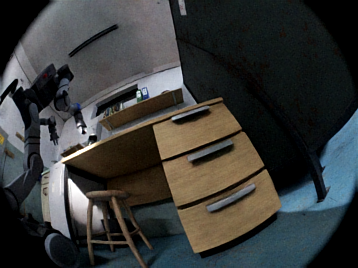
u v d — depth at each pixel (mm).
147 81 2042
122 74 2200
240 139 483
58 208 420
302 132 253
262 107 458
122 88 2096
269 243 166
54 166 653
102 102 2079
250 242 246
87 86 2000
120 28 1311
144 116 1534
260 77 387
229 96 727
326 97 109
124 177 1050
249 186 342
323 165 275
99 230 607
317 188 156
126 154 760
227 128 524
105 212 538
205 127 545
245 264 129
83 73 1700
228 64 555
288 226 175
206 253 283
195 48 824
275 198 308
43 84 327
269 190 336
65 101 481
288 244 93
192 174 439
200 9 432
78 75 1661
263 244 182
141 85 1999
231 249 263
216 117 567
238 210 329
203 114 588
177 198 396
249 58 389
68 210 397
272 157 473
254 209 313
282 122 343
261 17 175
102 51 1548
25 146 209
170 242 575
